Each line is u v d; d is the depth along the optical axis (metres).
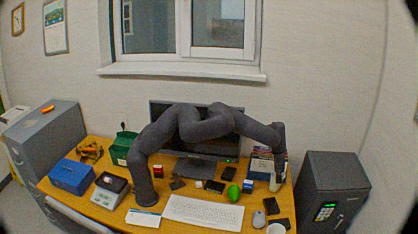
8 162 1.741
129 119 1.423
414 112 0.579
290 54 1.026
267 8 0.950
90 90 1.396
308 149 1.236
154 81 1.259
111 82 1.328
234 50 1.233
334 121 1.118
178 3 1.190
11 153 1.028
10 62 1.521
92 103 1.442
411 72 0.595
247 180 1.038
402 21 0.596
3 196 1.454
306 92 1.091
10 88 1.693
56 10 1.160
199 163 1.246
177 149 1.188
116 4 1.256
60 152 1.266
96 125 1.526
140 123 1.416
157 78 1.247
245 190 1.041
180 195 1.047
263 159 1.138
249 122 0.844
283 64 1.058
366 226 0.809
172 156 1.350
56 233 1.317
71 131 1.389
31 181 1.086
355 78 0.977
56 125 1.223
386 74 0.855
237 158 1.130
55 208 0.719
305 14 0.913
